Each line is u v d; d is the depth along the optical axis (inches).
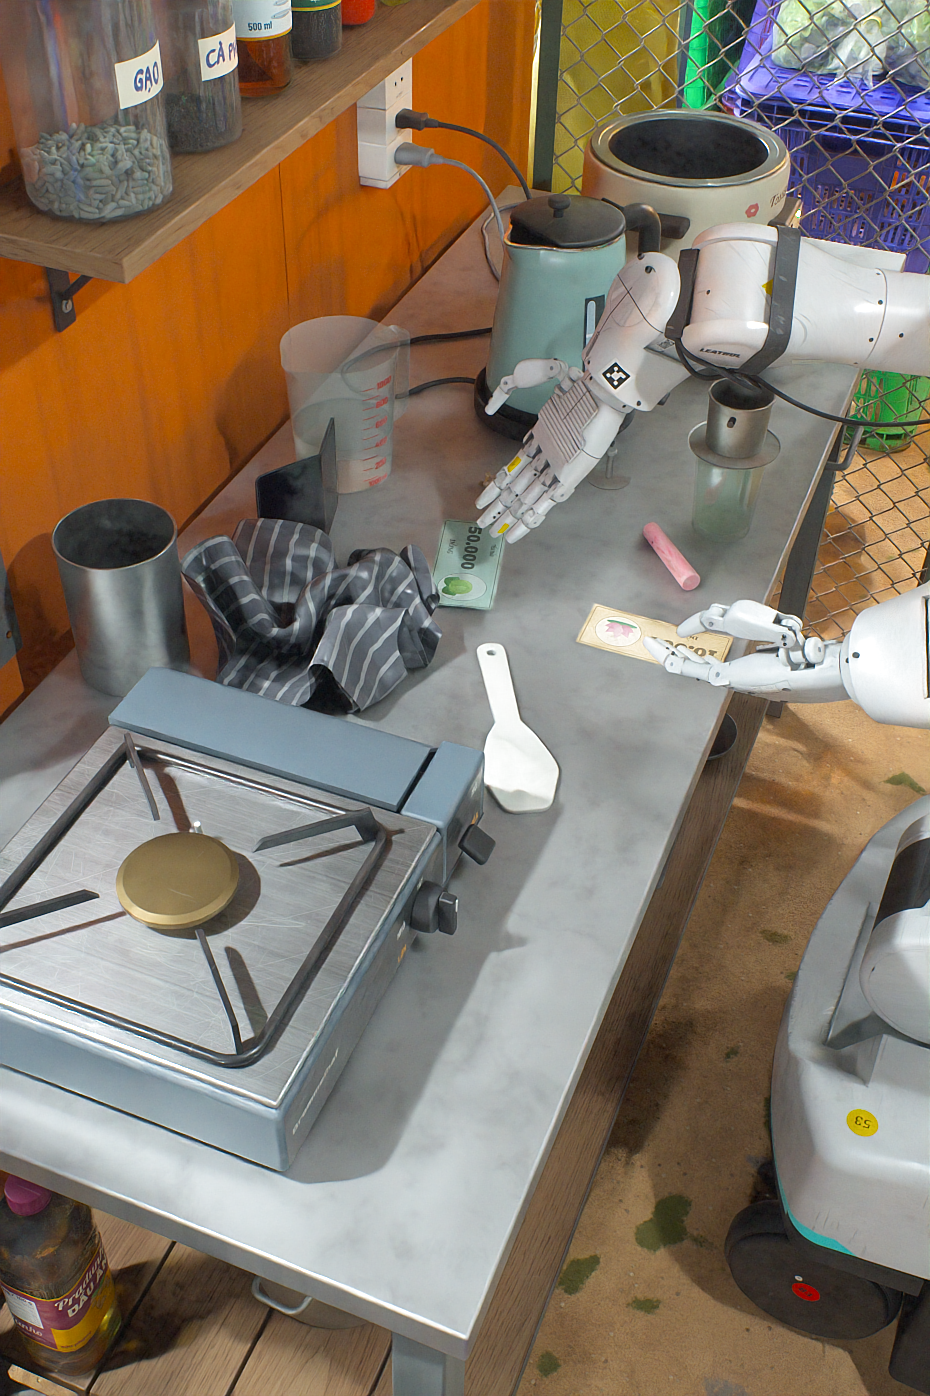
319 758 43.37
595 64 88.53
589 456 51.67
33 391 48.81
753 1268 63.79
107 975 37.55
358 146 66.96
